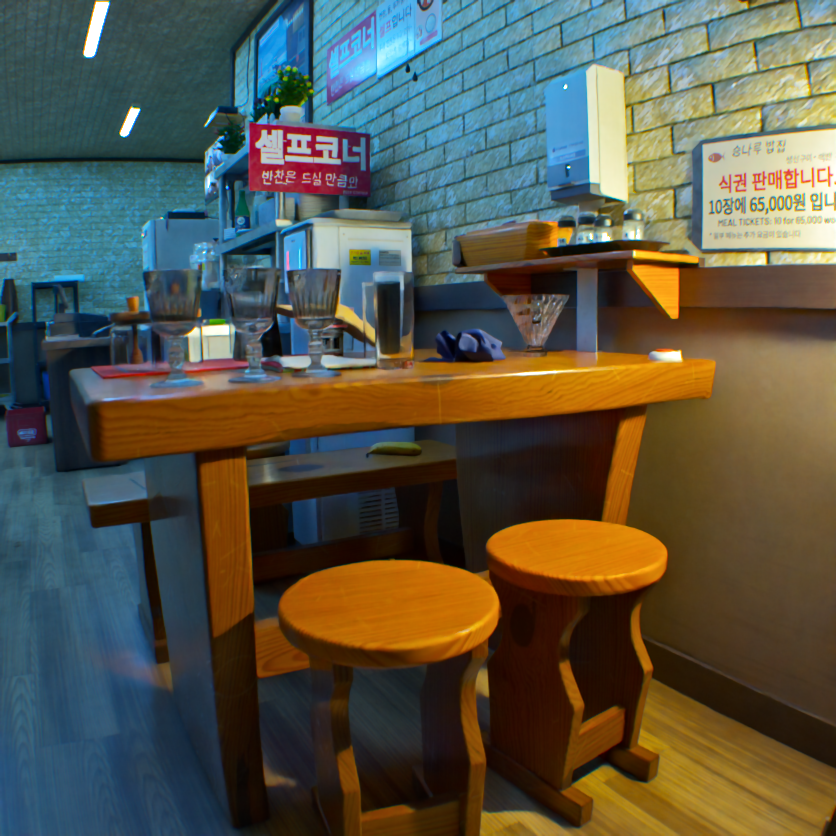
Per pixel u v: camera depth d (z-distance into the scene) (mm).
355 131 2377
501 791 1145
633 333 1500
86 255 6623
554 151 1487
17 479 3570
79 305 6660
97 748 1234
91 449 767
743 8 1117
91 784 1117
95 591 2045
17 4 2801
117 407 762
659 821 1030
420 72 2155
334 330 1291
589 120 1385
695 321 1348
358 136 2381
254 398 849
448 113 2038
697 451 1376
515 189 1813
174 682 1369
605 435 1282
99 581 2130
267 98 2273
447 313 2157
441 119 2076
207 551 903
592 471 1322
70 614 1865
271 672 1254
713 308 1305
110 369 1217
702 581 1387
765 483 1237
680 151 1324
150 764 1200
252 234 2535
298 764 1229
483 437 1634
